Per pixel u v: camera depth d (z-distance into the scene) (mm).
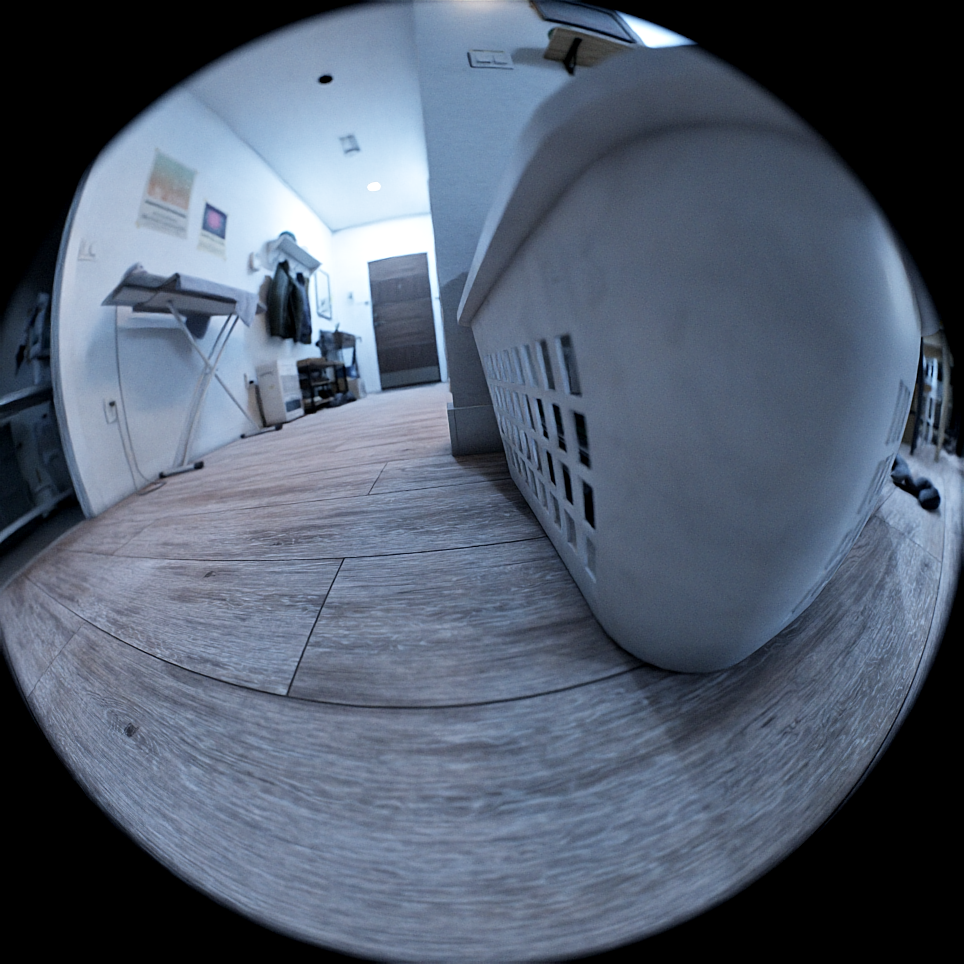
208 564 291
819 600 123
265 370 1769
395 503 430
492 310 252
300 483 565
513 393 284
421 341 3823
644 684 134
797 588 73
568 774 93
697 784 61
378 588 256
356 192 2199
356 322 3630
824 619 105
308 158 1329
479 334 367
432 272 3431
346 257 3222
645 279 65
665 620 120
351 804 79
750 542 73
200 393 1236
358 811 76
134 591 213
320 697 146
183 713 100
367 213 2774
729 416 63
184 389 1096
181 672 134
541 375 184
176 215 609
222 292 893
